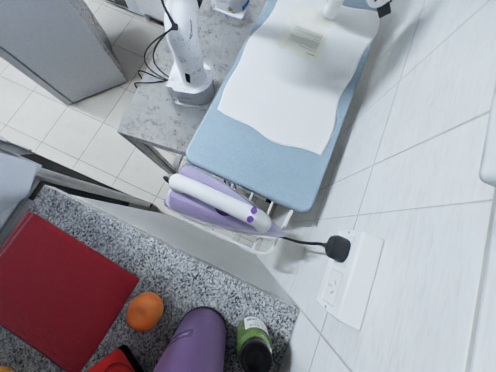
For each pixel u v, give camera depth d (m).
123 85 1.558
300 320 0.404
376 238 0.276
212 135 0.529
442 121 0.269
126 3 1.642
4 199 0.477
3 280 0.419
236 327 0.412
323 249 0.440
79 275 0.423
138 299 0.383
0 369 0.364
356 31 0.614
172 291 0.425
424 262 0.210
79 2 1.233
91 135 1.461
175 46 0.520
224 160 0.514
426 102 0.318
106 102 1.522
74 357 0.391
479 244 0.171
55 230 0.443
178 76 0.678
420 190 0.255
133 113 0.727
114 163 1.417
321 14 0.626
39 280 0.421
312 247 0.500
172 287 0.427
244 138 0.529
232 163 0.513
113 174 1.399
